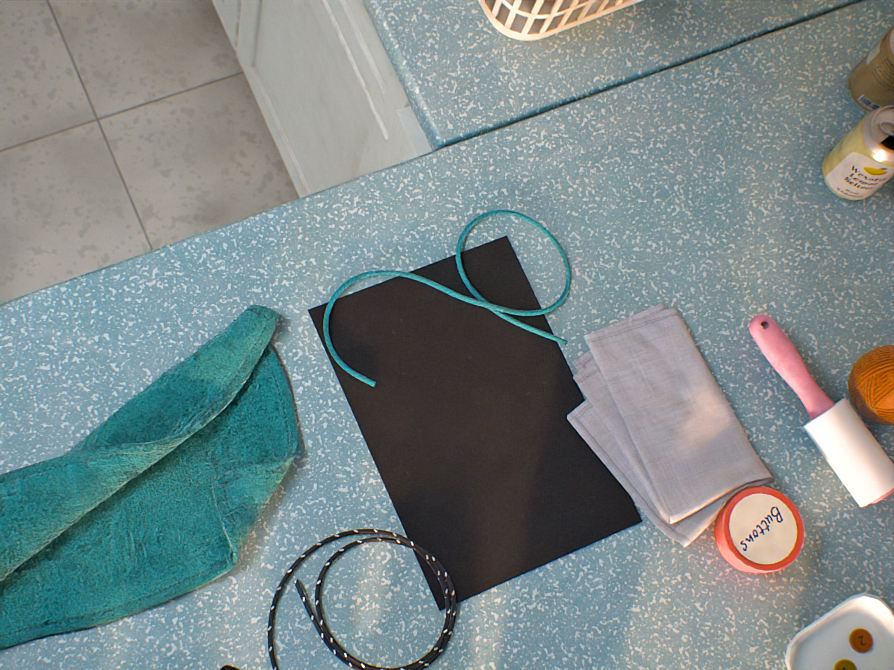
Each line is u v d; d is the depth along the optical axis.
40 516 1.361
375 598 1.421
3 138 2.439
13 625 1.355
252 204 2.477
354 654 1.403
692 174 1.609
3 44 2.486
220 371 1.440
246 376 1.451
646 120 1.618
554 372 1.514
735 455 1.509
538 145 1.588
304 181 2.309
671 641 1.457
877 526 1.527
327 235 1.519
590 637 1.445
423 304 1.512
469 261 1.534
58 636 1.364
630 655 1.446
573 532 1.470
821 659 1.474
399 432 1.470
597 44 1.635
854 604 1.491
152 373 1.448
